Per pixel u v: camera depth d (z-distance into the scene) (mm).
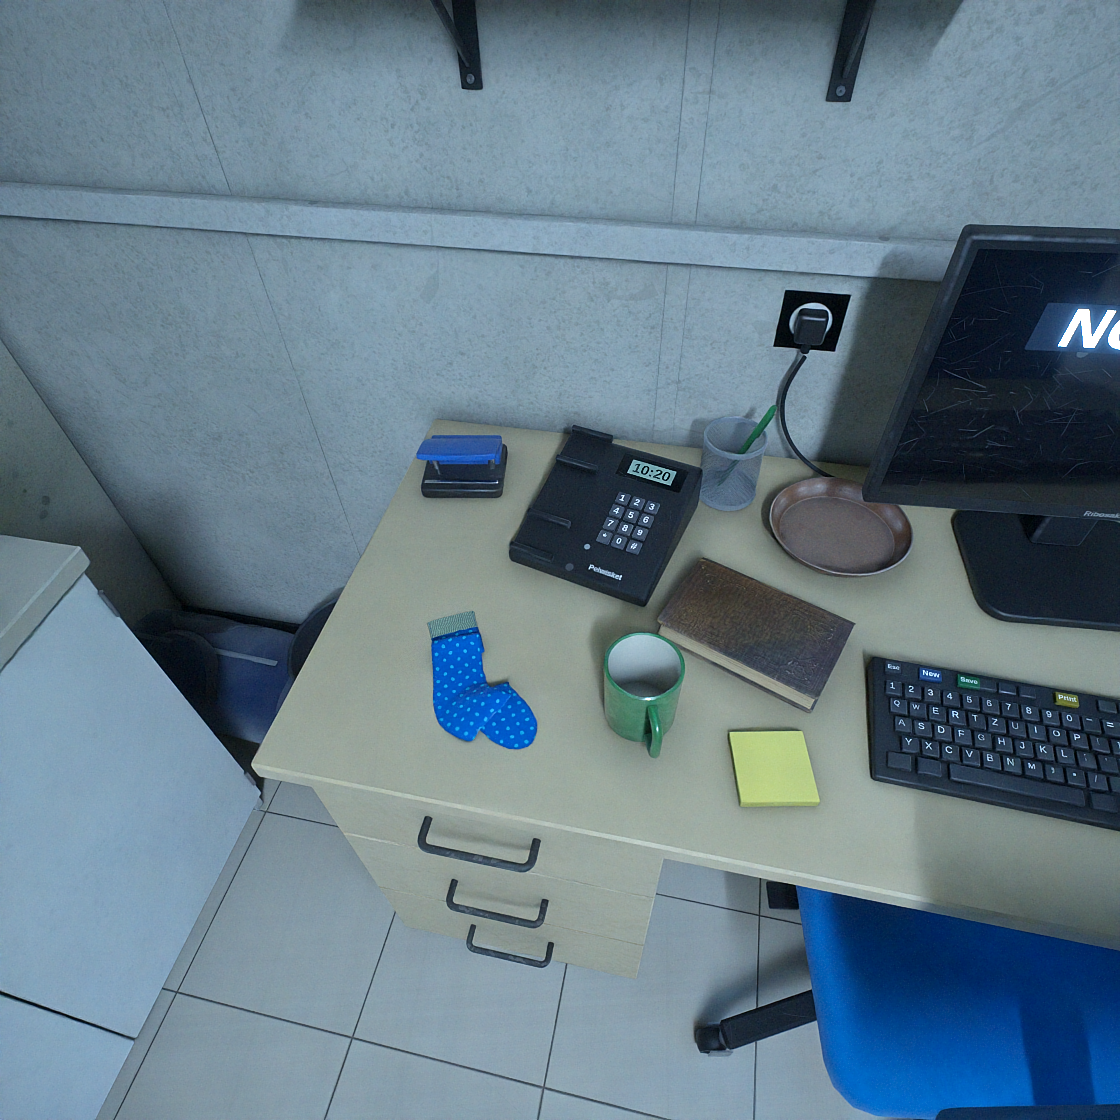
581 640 837
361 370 1101
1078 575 864
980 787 695
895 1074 780
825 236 807
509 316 978
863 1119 1119
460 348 1033
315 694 798
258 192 921
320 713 782
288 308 1044
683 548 930
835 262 819
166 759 1140
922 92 700
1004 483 789
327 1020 1227
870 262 811
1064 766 704
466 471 1018
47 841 932
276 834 1443
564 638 840
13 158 958
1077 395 700
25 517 1307
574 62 742
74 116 897
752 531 947
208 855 1288
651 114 763
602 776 725
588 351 993
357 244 946
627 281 906
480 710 762
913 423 749
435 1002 1240
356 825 911
